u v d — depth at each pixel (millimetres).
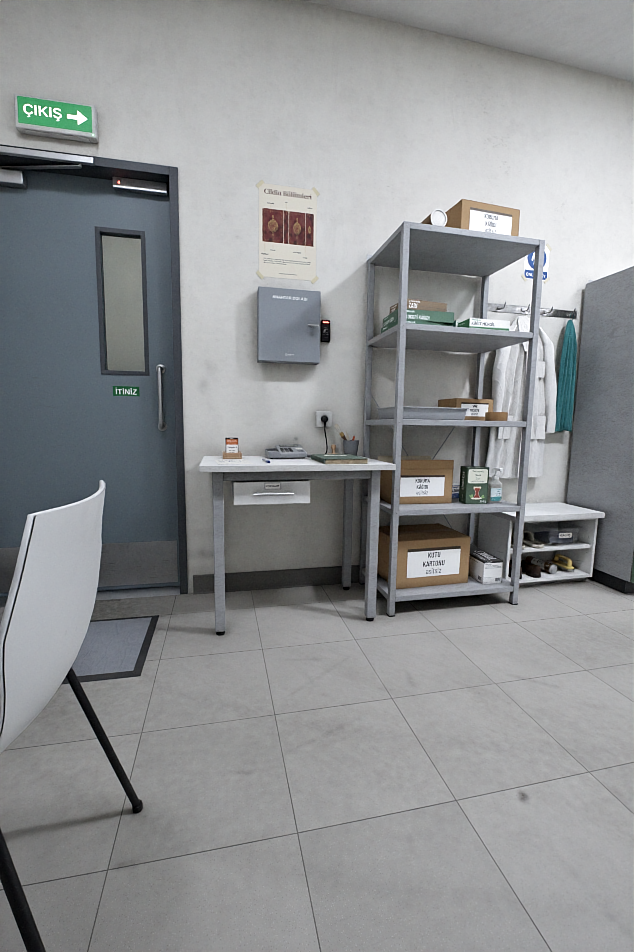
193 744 1195
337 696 1418
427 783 1073
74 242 2029
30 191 1962
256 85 2023
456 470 2528
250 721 1292
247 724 1279
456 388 2460
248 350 2175
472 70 2244
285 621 1957
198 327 2107
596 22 2097
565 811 995
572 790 1054
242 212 2084
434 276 2344
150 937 737
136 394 2178
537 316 1988
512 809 1000
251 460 1940
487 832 942
